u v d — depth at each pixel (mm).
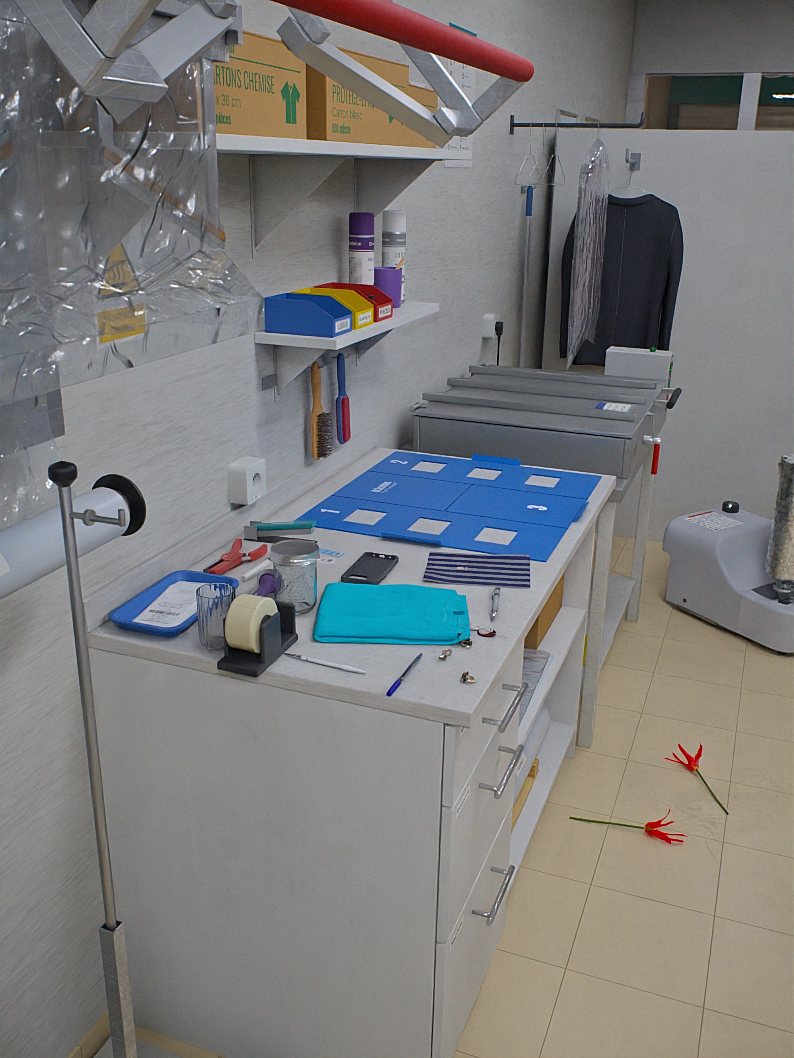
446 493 2505
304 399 2456
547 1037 2036
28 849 1691
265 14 2029
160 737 1754
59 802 1754
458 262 3452
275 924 1803
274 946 1822
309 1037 1868
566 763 2982
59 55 550
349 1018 1813
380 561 2070
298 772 1666
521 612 1852
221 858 1797
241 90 1511
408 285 3024
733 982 2184
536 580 1998
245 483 2145
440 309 3341
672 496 4683
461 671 1631
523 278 4243
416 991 1732
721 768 2971
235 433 2158
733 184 4162
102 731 1800
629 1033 2049
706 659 3636
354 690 1571
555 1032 2049
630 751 3050
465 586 1962
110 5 530
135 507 1514
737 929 2338
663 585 4278
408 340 3092
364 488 2531
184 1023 1986
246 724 1673
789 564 3609
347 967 1773
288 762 1667
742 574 3820
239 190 2032
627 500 4767
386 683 1588
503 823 2002
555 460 2892
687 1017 2091
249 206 2078
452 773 1557
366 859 1675
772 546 3643
